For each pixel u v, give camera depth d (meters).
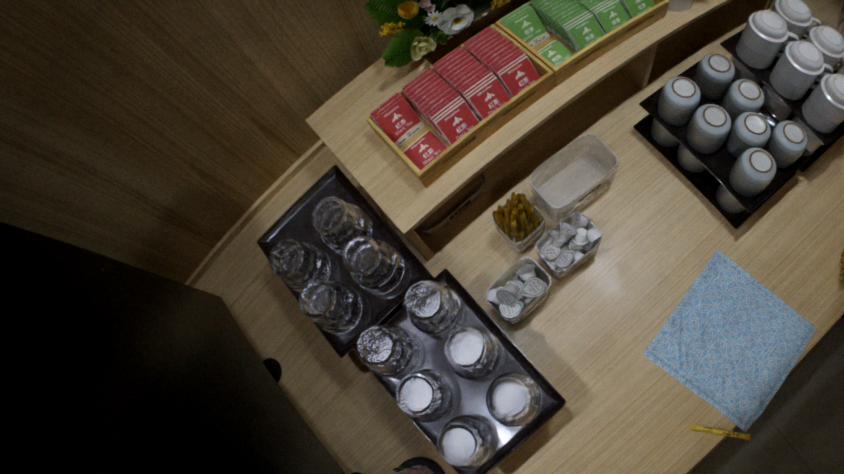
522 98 0.877
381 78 0.929
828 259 1.094
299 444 0.905
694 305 1.087
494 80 0.867
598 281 1.092
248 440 0.746
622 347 1.083
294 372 1.083
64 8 0.457
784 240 1.097
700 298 1.088
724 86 0.964
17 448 0.314
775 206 1.102
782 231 1.098
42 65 0.478
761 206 1.102
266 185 1.078
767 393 1.075
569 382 1.079
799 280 1.091
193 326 0.811
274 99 0.872
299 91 0.911
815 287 1.090
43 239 0.494
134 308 0.637
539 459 1.070
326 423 1.076
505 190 1.106
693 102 0.934
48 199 0.587
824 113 0.902
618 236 1.098
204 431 0.643
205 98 0.713
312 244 0.950
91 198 0.646
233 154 0.904
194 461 0.573
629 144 1.112
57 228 0.629
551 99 0.923
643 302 1.089
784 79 0.921
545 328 1.086
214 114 0.766
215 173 0.901
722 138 0.948
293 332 1.089
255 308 1.093
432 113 0.859
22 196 0.558
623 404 1.076
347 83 1.006
